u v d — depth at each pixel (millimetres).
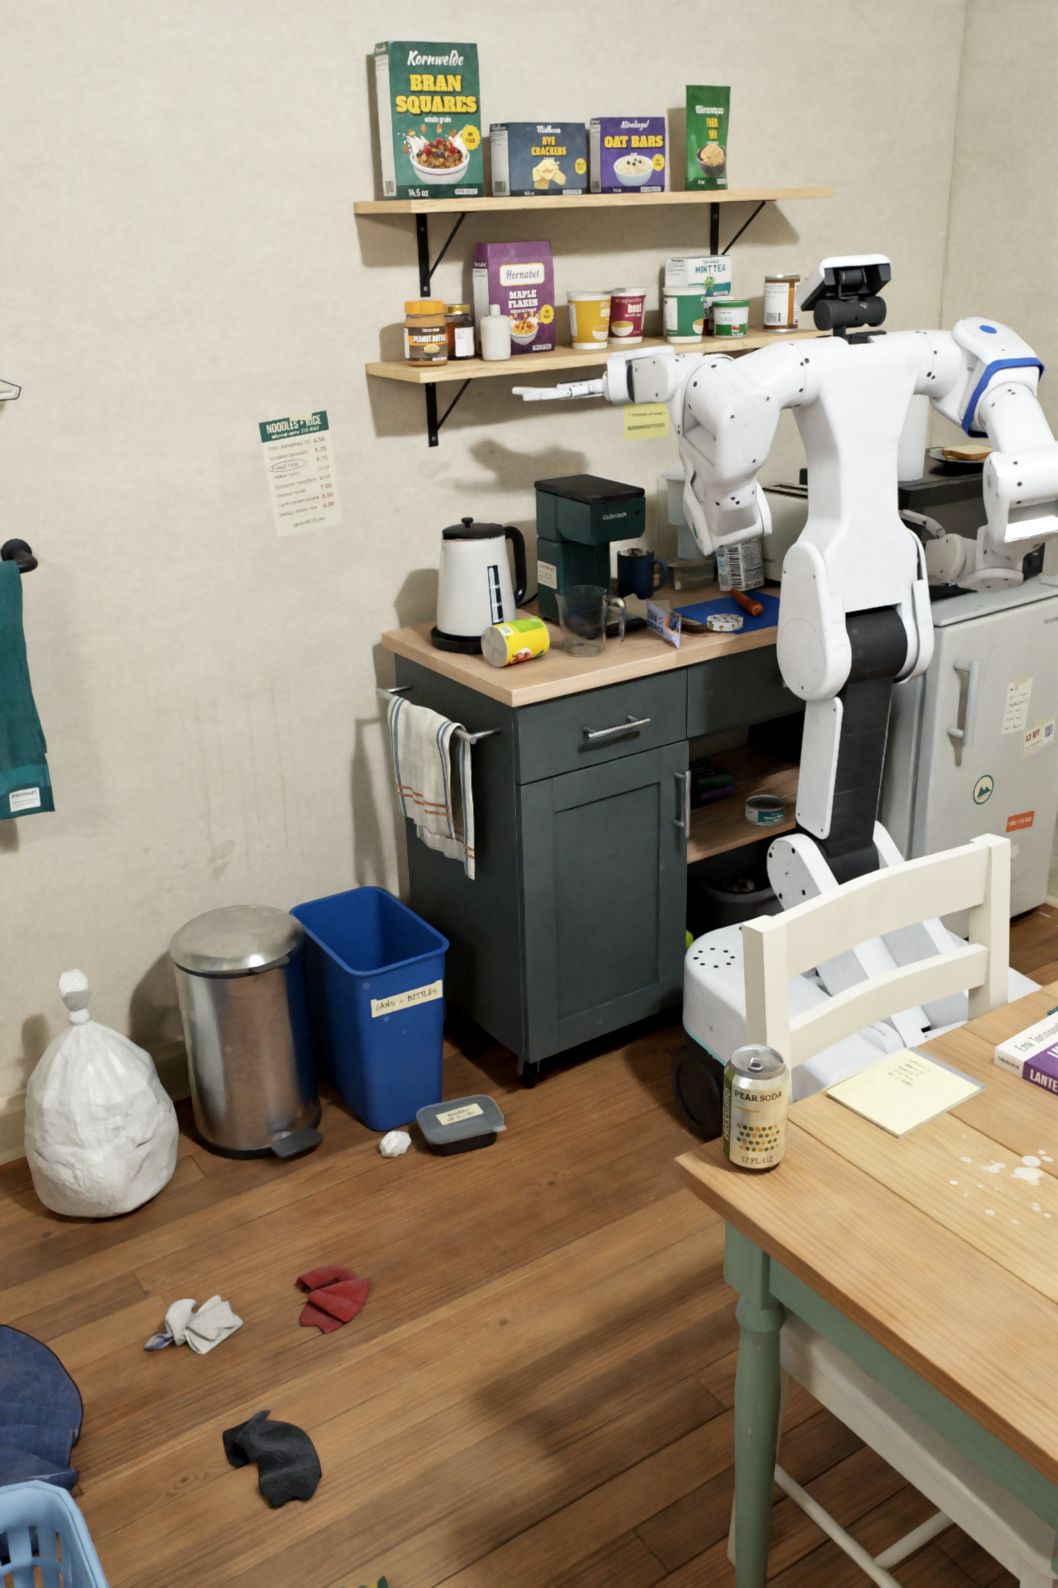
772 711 2917
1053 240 3255
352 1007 2735
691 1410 2177
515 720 2570
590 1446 2120
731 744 3513
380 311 2723
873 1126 1586
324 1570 1944
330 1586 1922
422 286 2751
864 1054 2366
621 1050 3091
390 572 2906
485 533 2678
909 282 3461
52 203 2349
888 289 3430
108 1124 2561
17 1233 2597
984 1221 1437
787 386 2222
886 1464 2078
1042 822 3464
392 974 2705
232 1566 1955
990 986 1803
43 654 2563
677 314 2901
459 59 2554
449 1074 3024
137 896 2811
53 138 2322
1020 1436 1199
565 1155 2758
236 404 2621
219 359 2579
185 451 2595
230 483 2660
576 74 2803
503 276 2728
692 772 3198
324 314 2663
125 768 2715
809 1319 1484
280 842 2954
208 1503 2049
